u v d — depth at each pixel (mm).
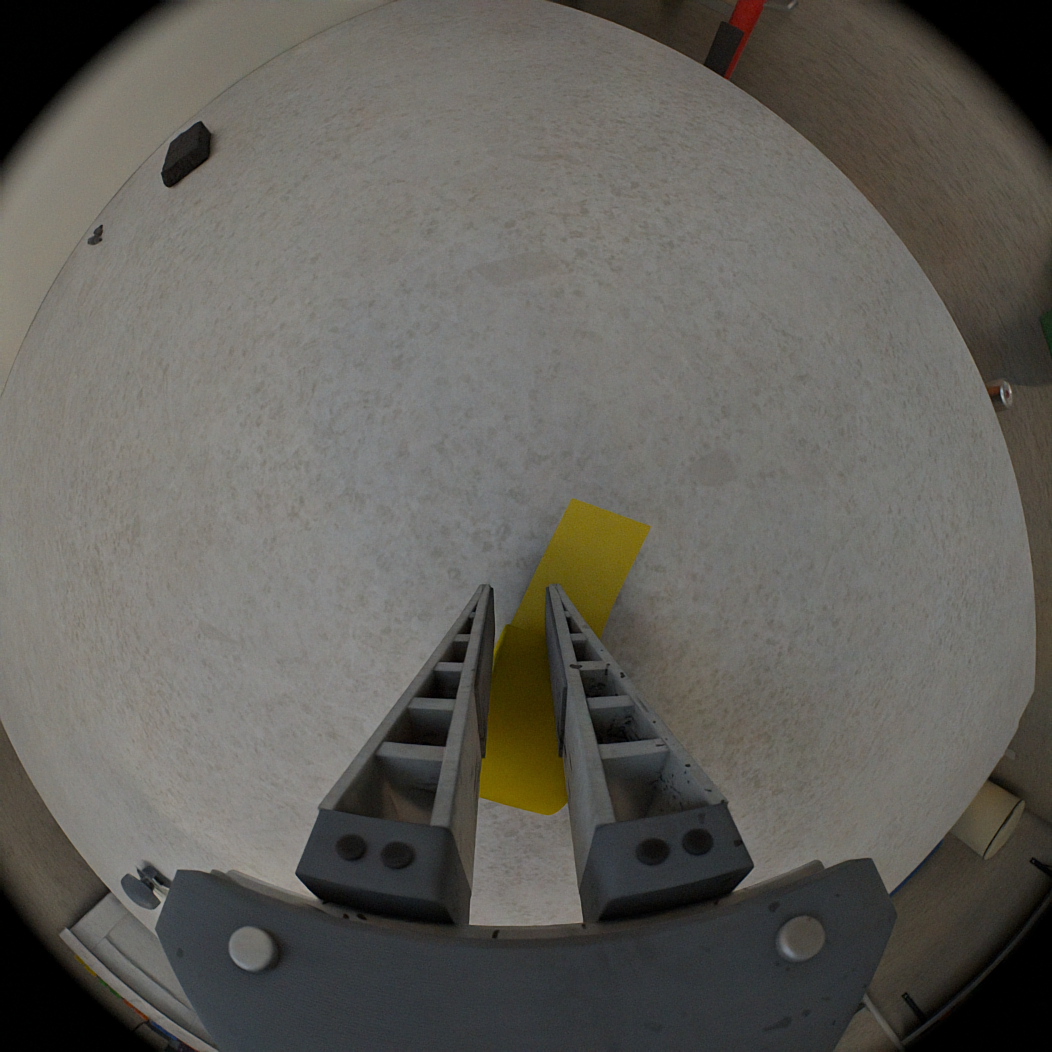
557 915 180
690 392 169
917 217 284
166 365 164
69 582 167
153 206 156
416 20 150
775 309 167
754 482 170
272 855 176
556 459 169
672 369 168
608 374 168
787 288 167
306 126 157
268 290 164
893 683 176
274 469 168
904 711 178
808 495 171
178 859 178
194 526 168
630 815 64
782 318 167
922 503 172
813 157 162
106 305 159
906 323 168
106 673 170
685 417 169
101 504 166
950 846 614
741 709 175
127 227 155
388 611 171
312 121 157
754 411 169
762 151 162
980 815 508
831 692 175
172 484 167
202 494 167
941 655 177
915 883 624
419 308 166
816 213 164
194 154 138
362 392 167
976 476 172
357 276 164
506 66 157
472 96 159
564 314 167
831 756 177
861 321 168
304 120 157
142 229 157
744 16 117
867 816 182
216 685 171
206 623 170
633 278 166
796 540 172
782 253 166
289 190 160
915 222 295
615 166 163
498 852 176
